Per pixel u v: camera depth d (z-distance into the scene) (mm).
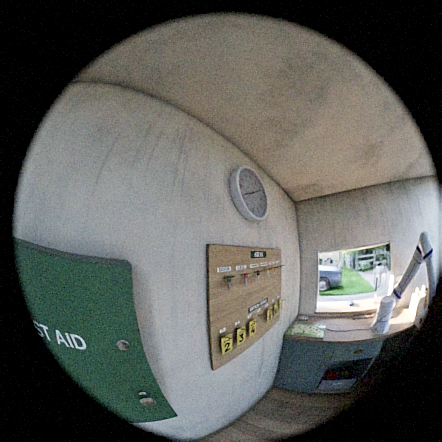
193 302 371
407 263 380
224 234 520
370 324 468
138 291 261
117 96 188
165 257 335
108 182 232
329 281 4147
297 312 1216
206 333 377
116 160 244
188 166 432
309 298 1191
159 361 228
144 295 270
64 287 63
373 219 799
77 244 162
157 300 292
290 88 288
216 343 375
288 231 1132
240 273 530
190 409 171
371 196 815
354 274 5176
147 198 316
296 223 1419
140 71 155
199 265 414
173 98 348
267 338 673
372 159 492
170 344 276
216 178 531
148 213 315
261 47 119
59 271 62
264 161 824
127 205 272
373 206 800
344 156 600
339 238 1078
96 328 82
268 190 920
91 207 197
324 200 1236
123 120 239
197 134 480
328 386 335
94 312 90
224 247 484
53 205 105
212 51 148
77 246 161
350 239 986
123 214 263
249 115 473
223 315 427
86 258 128
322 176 901
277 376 738
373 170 594
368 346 296
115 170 245
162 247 334
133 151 282
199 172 467
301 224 1413
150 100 302
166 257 338
